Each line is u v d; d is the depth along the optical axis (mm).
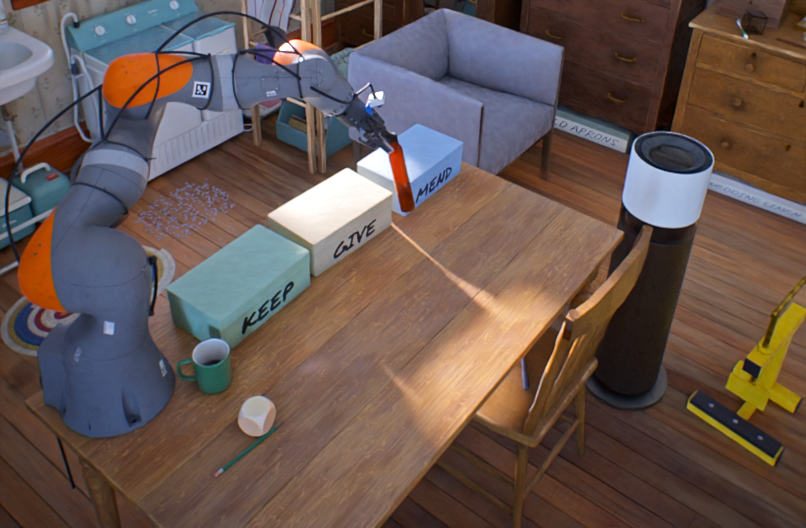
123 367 1632
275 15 3517
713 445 2597
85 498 2327
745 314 3135
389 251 2220
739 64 3492
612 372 2690
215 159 3883
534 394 2178
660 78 3778
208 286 1902
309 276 2071
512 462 2504
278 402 1759
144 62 1719
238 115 3998
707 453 2570
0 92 2925
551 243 2287
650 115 3889
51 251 1514
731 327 3069
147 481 1578
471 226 2336
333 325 1967
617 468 2505
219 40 3722
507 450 2541
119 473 1590
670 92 3974
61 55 3530
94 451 1630
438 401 1783
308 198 2225
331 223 2134
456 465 2485
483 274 2157
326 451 1658
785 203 3683
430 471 2462
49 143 3606
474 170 2591
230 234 3402
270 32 3913
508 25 4282
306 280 2064
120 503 2319
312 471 1616
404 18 4476
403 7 4447
